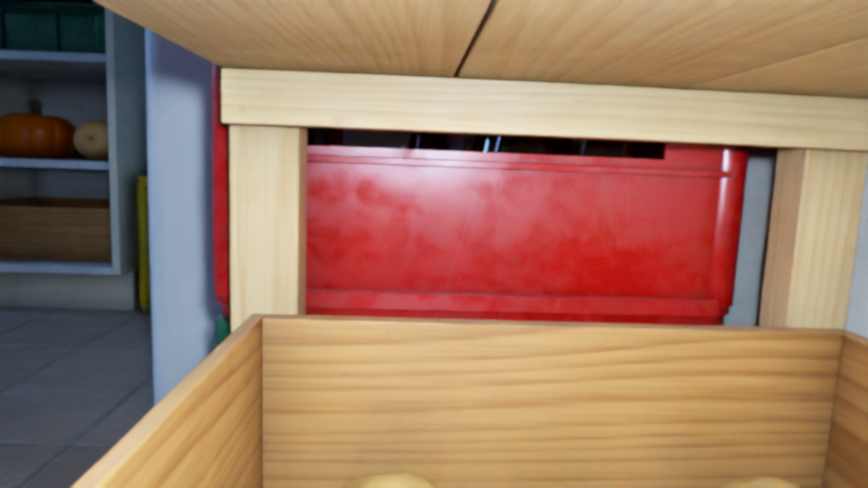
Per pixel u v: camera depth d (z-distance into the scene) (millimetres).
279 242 388
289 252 389
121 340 1228
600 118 363
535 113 361
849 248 403
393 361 347
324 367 345
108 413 882
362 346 345
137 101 1444
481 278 449
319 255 440
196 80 721
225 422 277
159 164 734
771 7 184
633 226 450
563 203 445
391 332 344
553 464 359
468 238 444
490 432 355
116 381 1005
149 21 237
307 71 354
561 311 452
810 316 409
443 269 447
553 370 351
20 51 1324
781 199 419
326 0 197
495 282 450
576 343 349
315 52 293
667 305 456
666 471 363
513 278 451
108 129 1341
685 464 363
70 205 1735
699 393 357
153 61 718
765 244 543
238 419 300
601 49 259
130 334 1272
